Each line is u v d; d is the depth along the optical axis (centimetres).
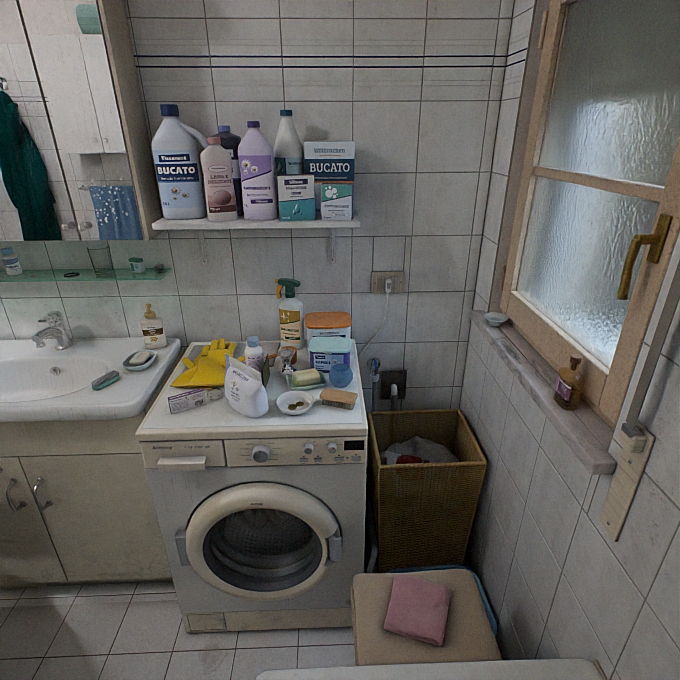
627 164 85.7
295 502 119.9
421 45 127.3
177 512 125.4
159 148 123.1
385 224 148.9
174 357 153.7
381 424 184.5
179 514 125.7
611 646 86.1
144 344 158.3
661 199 74.3
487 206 146.7
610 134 90.6
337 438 115.6
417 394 178.7
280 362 145.6
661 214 73.6
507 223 136.2
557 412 97.1
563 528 102.7
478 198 146.3
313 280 156.5
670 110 75.0
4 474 135.6
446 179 143.3
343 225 128.8
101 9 109.2
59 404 124.0
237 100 131.7
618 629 83.9
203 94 130.7
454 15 124.6
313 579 132.6
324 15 123.5
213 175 123.4
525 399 121.0
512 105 126.1
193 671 140.2
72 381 153.3
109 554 152.0
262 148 122.2
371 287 157.5
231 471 119.6
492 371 144.9
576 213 103.2
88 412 122.9
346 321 147.5
